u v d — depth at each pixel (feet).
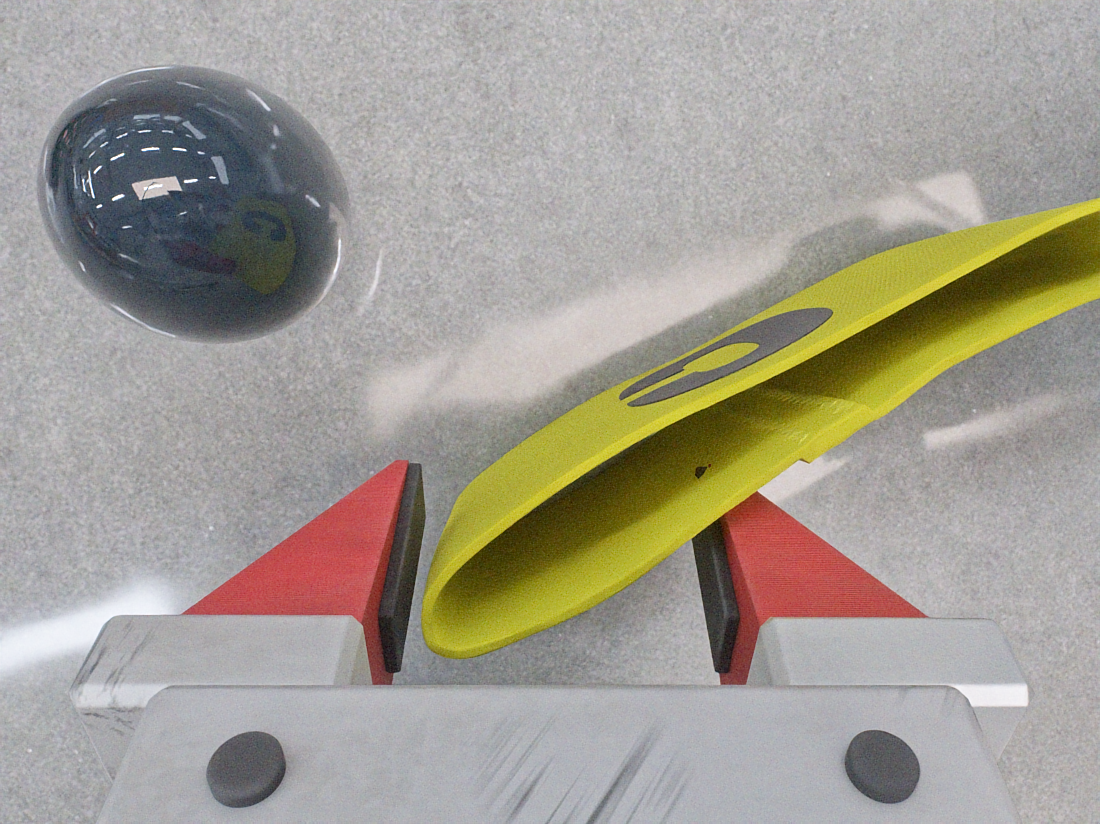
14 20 0.569
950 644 0.330
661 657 0.640
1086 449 0.662
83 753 0.605
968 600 0.661
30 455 0.588
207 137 0.405
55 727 0.602
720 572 0.407
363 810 0.234
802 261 0.631
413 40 0.594
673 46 0.611
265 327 0.494
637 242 0.618
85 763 0.606
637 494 0.511
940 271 0.413
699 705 0.264
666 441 0.583
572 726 0.257
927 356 0.424
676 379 0.501
